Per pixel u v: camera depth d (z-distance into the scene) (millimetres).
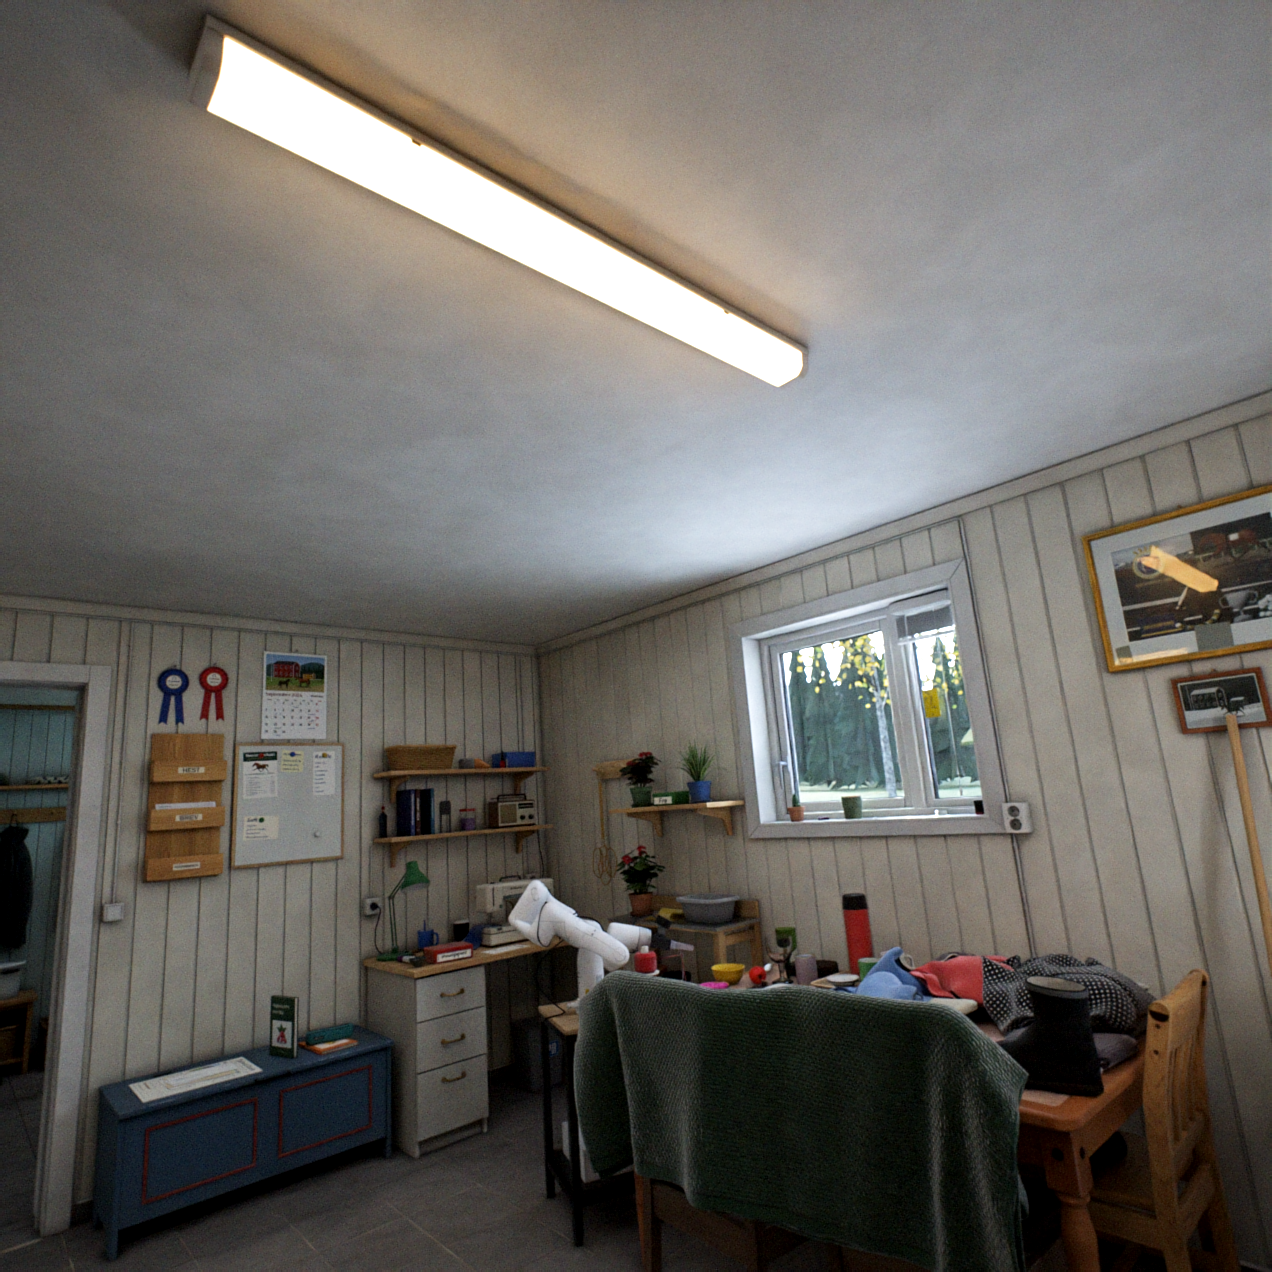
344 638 3970
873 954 2697
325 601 3484
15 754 5380
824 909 3088
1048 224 1428
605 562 3217
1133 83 1147
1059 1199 1521
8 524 2414
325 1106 3114
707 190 1290
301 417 1911
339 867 3730
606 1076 1984
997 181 1316
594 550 3057
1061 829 2464
